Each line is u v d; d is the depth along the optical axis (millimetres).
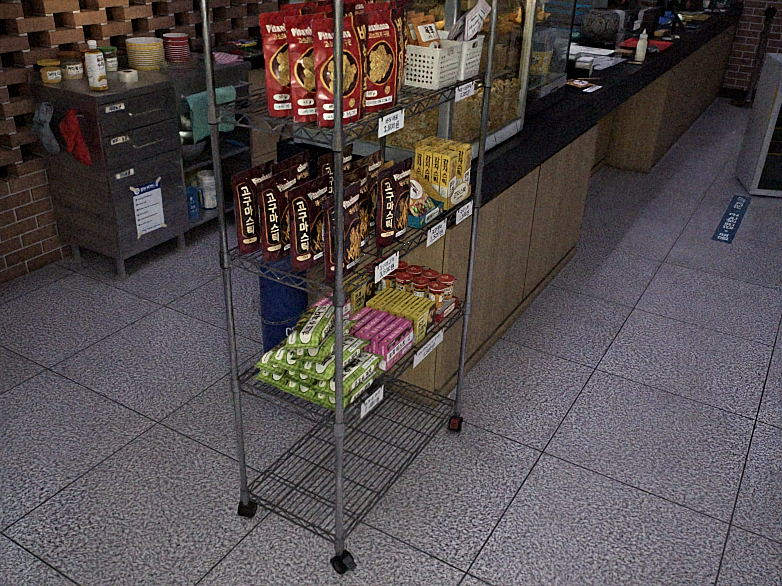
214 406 2684
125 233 3422
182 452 2457
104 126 3160
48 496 2260
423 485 2351
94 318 3213
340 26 1363
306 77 1493
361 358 1929
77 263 3685
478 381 2874
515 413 2700
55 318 3204
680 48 4839
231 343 1901
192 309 3309
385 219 1810
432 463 2445
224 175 4247
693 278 3741
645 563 2097
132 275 3586
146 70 3609
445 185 2064
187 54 3820
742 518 2264
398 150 2344
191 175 4113
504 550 2124
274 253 1749
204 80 3621
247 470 2389
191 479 2344
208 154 3903
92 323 3176
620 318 3352
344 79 1482
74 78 3346
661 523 2236
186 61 3562
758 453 2540
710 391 2861
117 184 3305
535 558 2101
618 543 2160
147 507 2231
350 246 1673
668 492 2356
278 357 1884
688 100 5835
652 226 4343
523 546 2139
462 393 2801
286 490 2313
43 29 3286
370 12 1539
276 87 1536
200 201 4001
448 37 1916
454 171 2067
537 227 3192
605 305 3458
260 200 1675
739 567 2094
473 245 2271
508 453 2501
